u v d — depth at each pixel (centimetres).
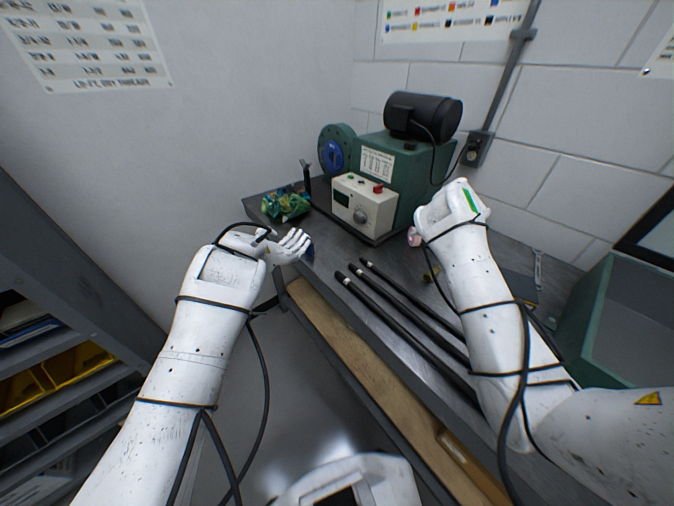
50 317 60.4
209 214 98.3
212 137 84.3
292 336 144.3
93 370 68.6
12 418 63.2
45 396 67.6
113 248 81.2
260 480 93.7
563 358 27.3
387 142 73.8
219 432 105.7
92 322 60.4
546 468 35.2
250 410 112.9
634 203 57.7
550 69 59.4
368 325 54.4
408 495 66.8
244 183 101.6
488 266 32.7
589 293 50.1
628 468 14.5
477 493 78.9
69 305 55.0
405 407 99.1
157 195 82.1
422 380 45.2
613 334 51.9
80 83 58.0
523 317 28.6
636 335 51.8
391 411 97.9
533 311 58.5
